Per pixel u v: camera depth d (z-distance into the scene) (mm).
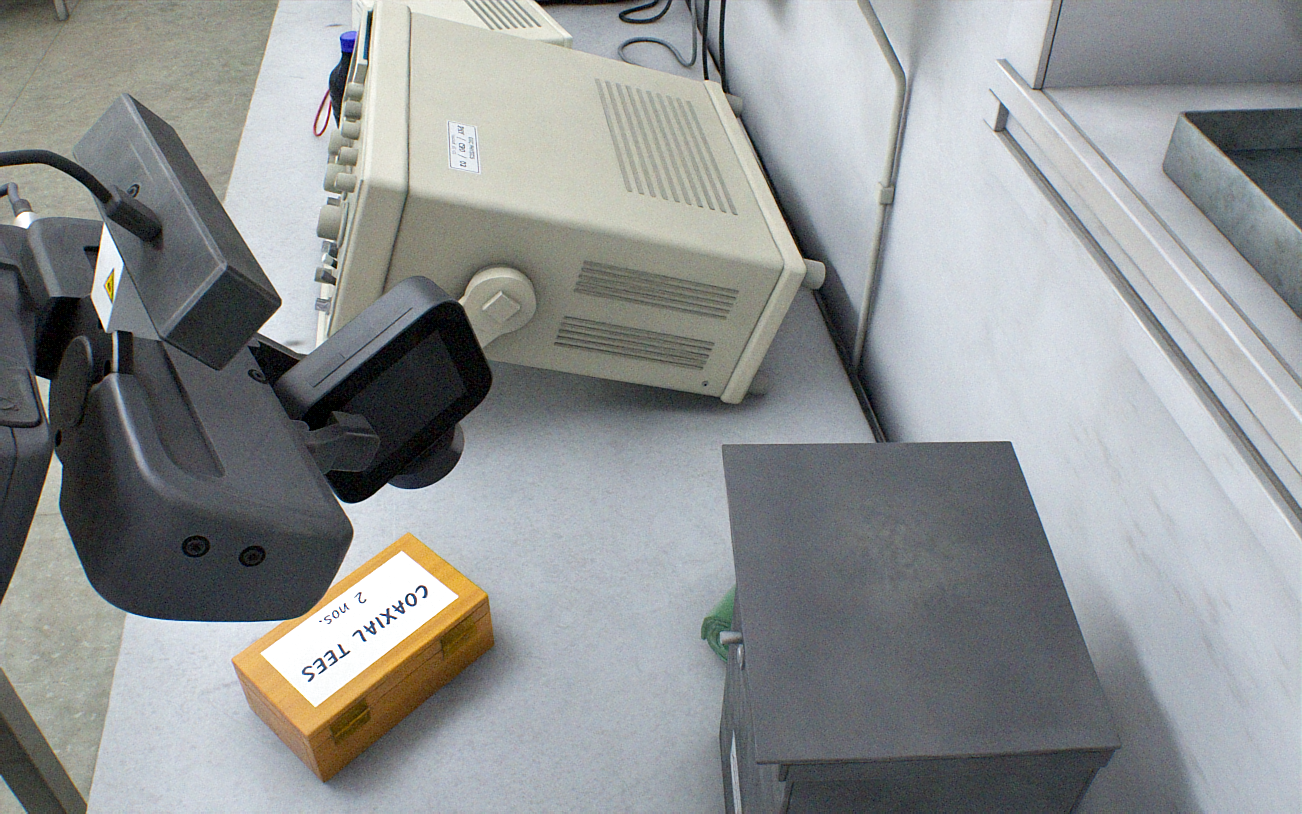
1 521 294
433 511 881
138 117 381
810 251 1179
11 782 1004
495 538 861
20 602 1702
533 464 922
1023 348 713
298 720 672
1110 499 619
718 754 723
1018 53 664
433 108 887
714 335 913
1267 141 579
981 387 783
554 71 1018
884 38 828
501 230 819
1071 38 634
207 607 344
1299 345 470
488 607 757
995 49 709
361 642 716
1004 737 443
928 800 465
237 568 341
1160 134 613
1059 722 448
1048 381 682
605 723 740
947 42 782
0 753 973
